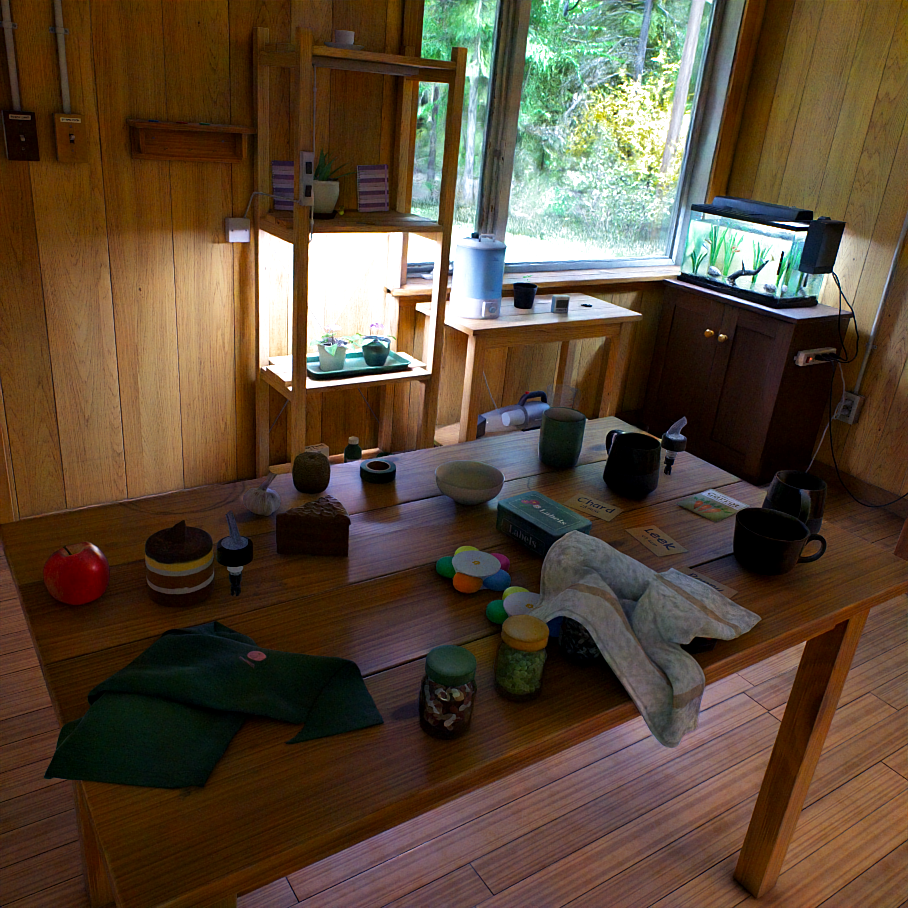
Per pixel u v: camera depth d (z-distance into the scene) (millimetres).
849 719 2136
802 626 1166
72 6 2131
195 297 2594
